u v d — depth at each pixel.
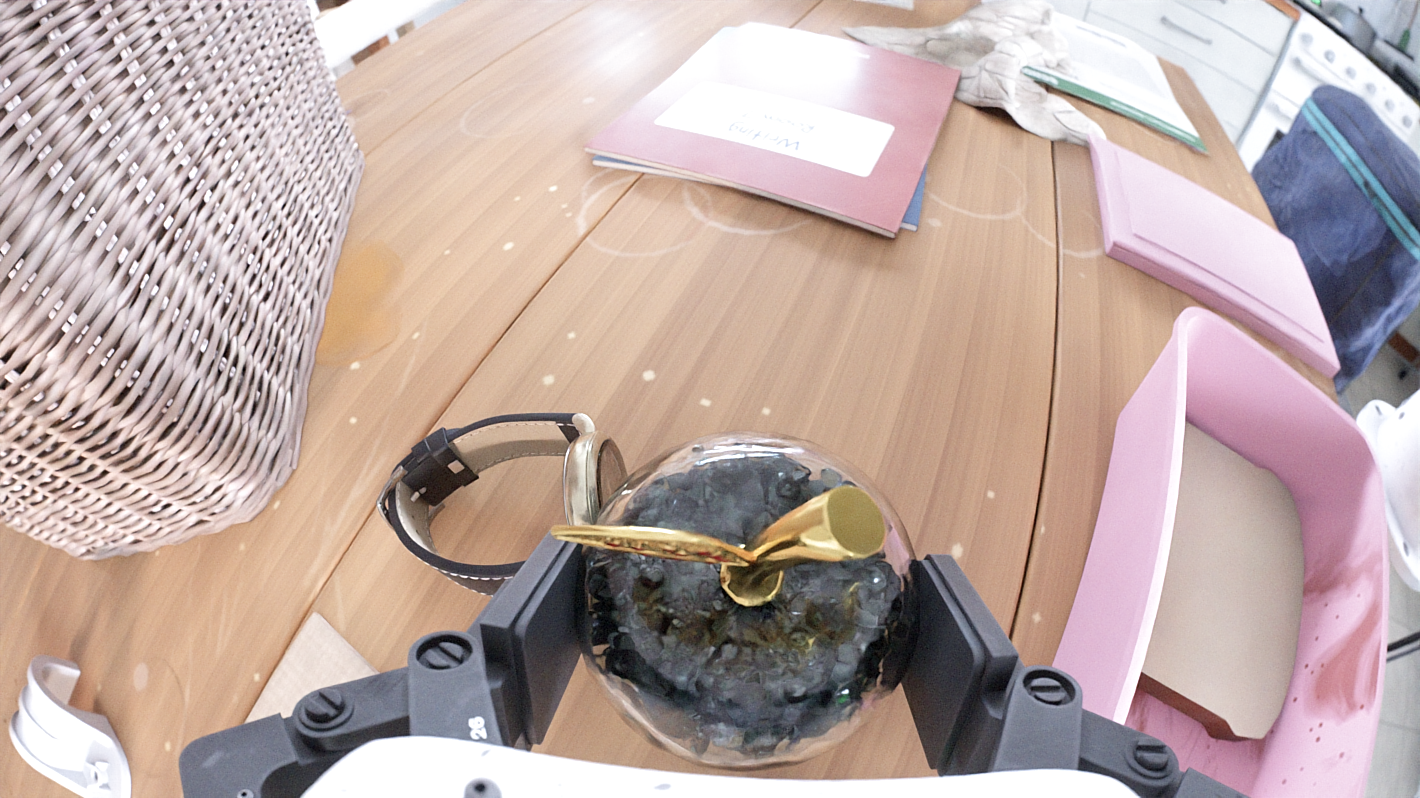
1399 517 0.118
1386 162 0.176
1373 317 0.230
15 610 0.156
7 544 0.181
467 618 0.165
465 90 0.378
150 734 0.134
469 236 0.268
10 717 0.119
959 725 0.079
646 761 0.139
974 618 0.085
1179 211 0.239
